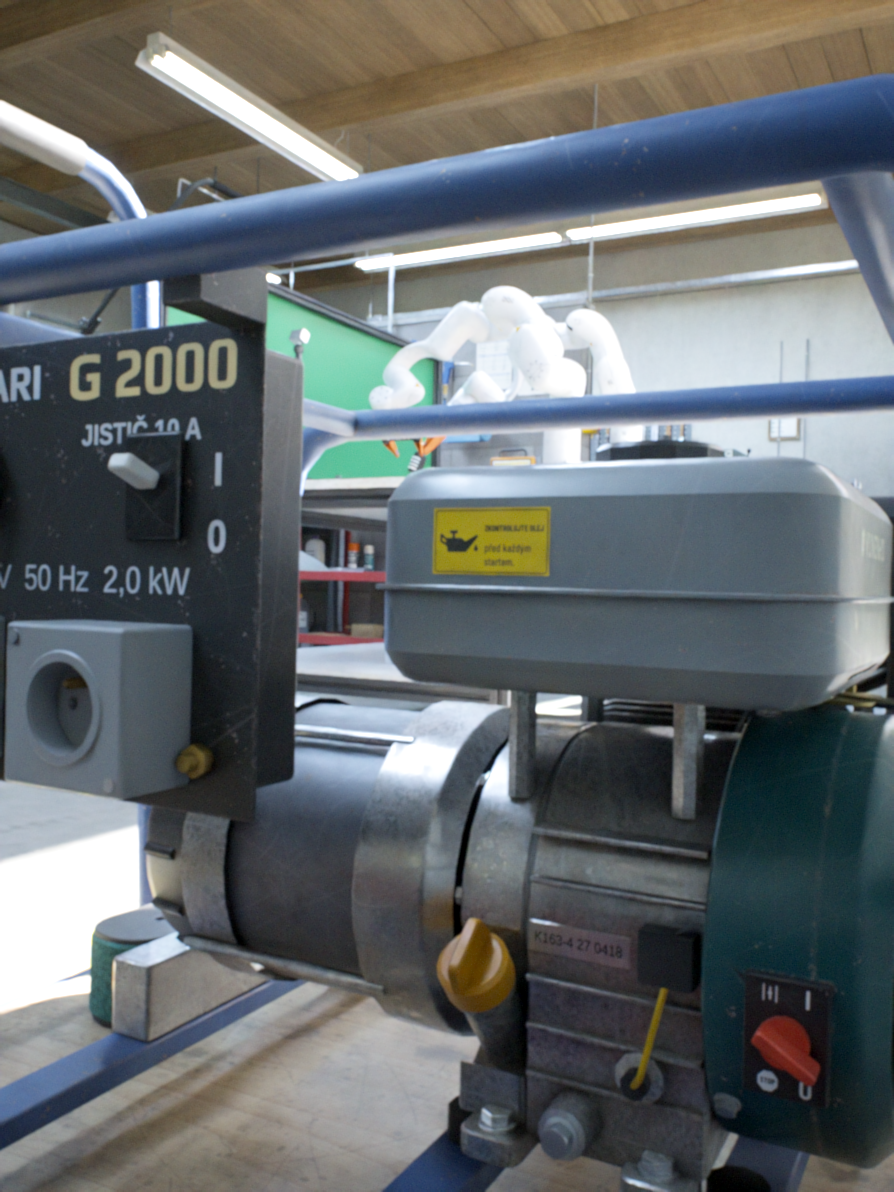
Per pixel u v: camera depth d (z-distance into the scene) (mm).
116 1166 560
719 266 7436
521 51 5083
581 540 385
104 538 478
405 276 8279
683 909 438
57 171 6604
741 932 411
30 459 502
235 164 6636
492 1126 472
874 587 446
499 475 408
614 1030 453
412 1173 484
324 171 5605
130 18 4557
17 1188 537
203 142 6035
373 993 524
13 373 507
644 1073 428
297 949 548
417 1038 727
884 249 363
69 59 5340
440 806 503
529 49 5062
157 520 456
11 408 508
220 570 446
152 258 399
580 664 386
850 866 403
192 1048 702
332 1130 602
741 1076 418
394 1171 562
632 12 4774
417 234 351
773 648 354
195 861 561
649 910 444
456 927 642
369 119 5498
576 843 468
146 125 6095
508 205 330
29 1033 719
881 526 465
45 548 497
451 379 5739
